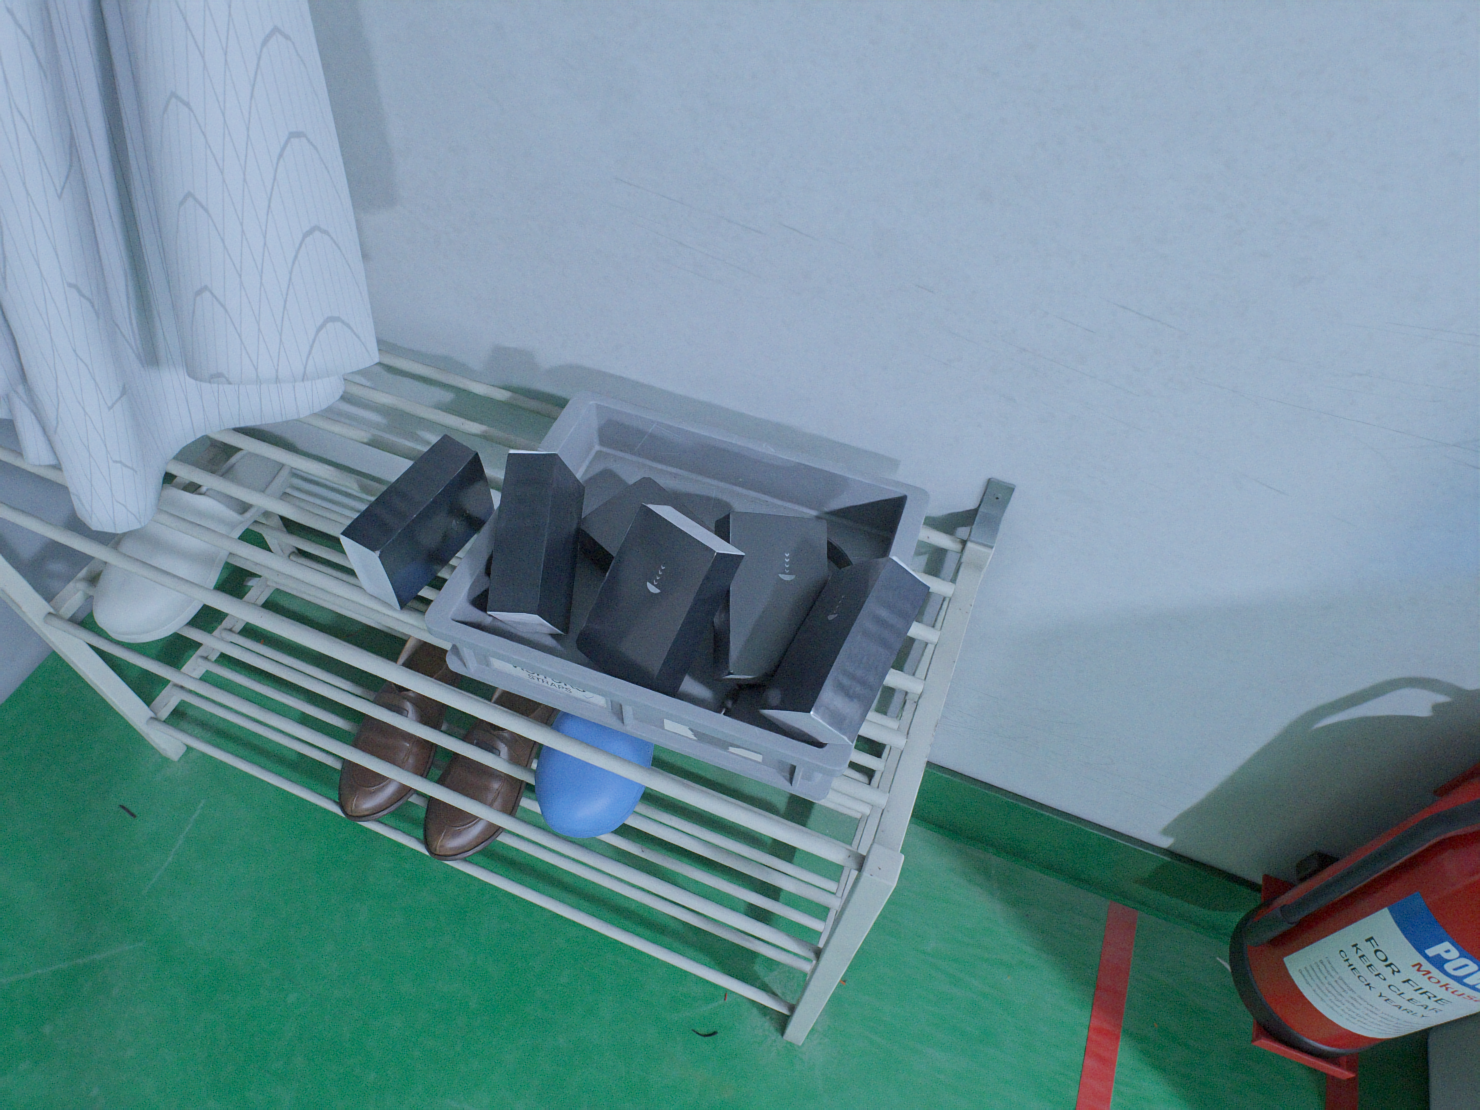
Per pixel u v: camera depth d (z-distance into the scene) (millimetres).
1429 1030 1048
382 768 847
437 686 643
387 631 1206
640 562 605
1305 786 850
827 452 763
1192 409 603
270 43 324
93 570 977
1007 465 700
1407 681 706
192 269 344
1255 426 594
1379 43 419
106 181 411
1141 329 575
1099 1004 1055
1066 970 1077
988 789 1061
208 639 920
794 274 644
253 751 1198
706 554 579
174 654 1278
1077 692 876
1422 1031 1048
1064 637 823
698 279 680
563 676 587
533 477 618
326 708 1240
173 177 331
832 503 726
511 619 616
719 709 632
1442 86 421
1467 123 428
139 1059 978
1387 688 719
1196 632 755
